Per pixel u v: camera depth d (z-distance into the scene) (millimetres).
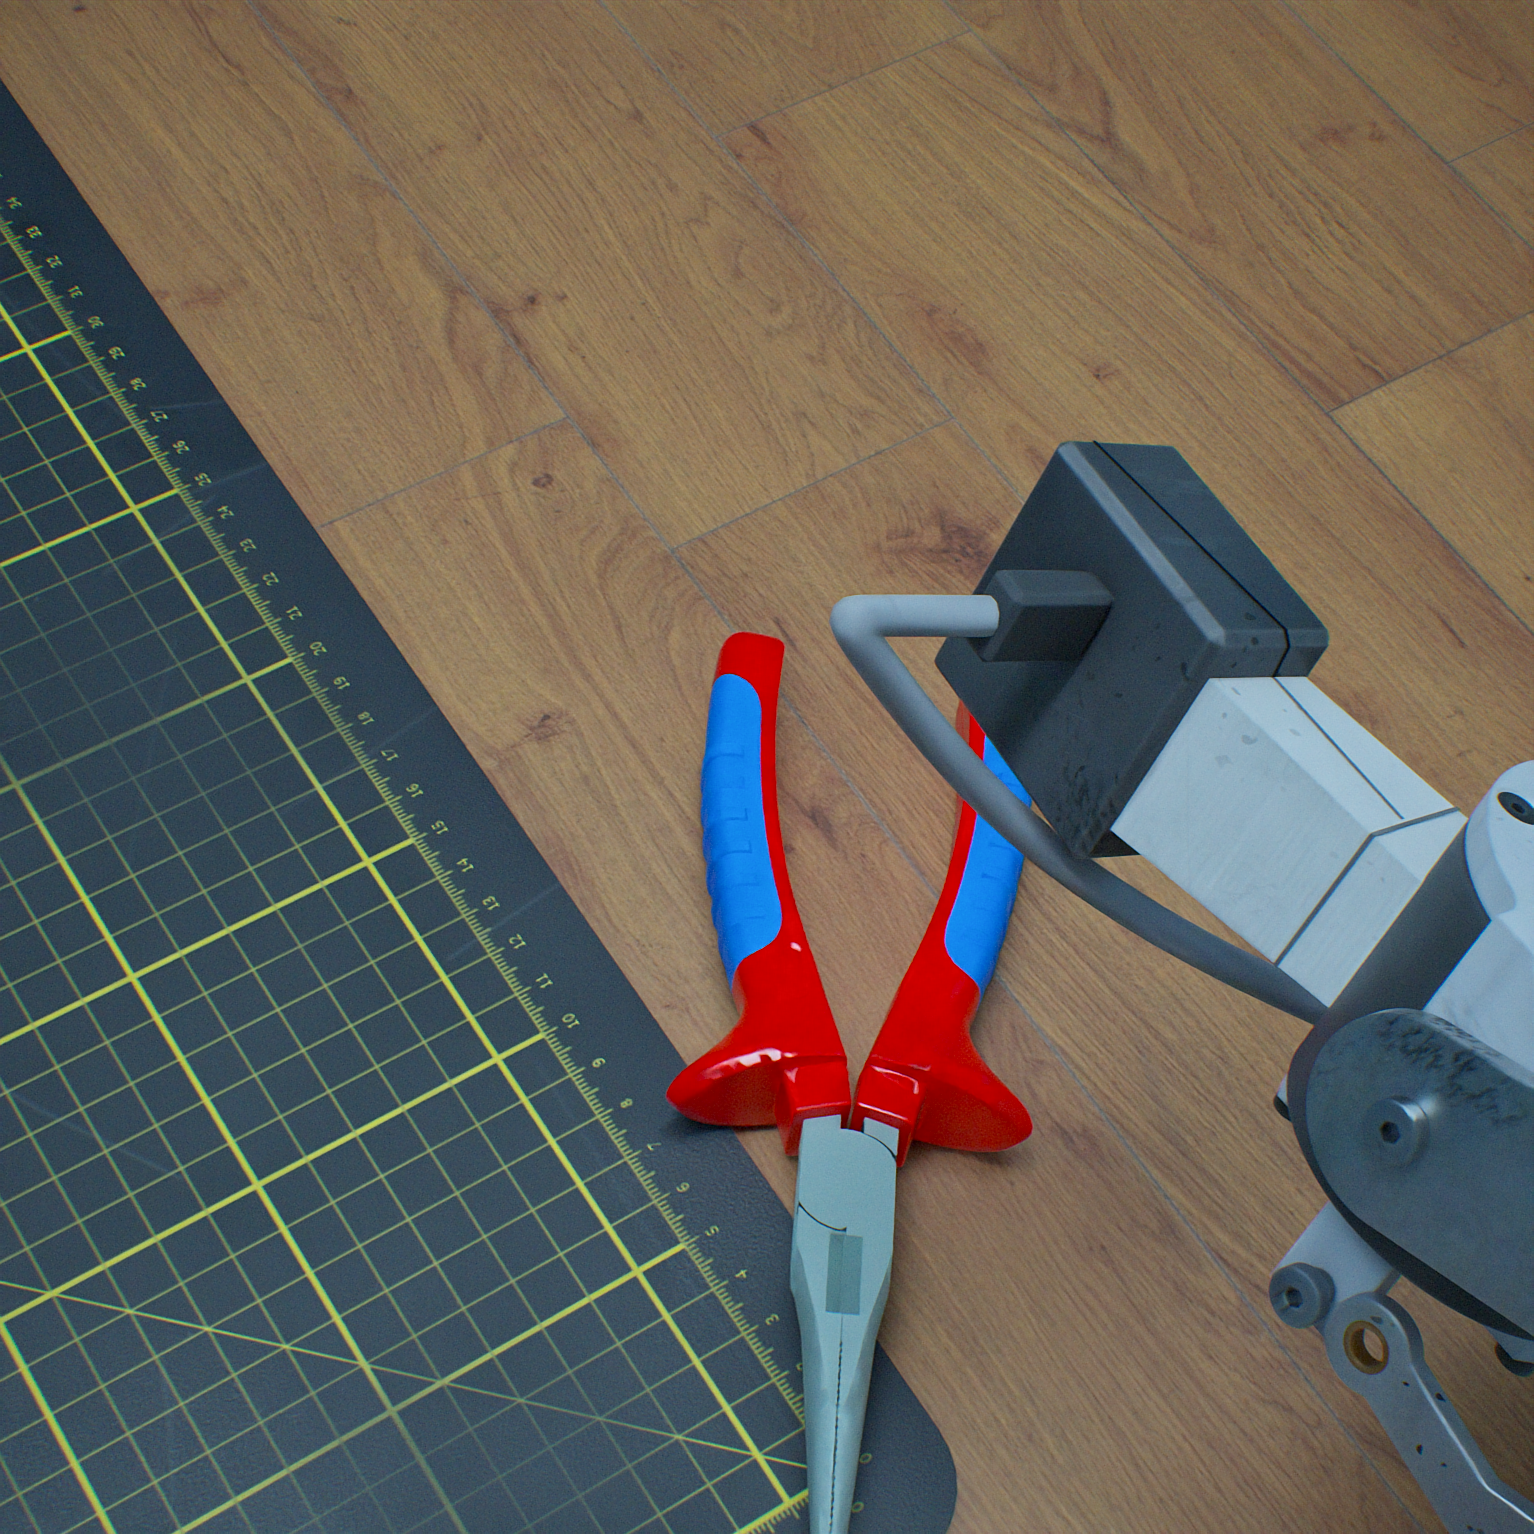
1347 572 649
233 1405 525
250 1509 515
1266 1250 559
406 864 588
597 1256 545
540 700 616
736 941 564
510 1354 534
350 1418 525
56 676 607
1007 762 428
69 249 670
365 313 670
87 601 617
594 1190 552
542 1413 528
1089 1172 565
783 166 704
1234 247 700
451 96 709
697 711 617
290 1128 555
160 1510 514
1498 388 682
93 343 655
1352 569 650
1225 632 396
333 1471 520
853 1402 515
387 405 656
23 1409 522
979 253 693
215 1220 544
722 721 592
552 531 640
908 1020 553
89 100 699
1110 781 411
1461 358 686
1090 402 671
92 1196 545
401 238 683
